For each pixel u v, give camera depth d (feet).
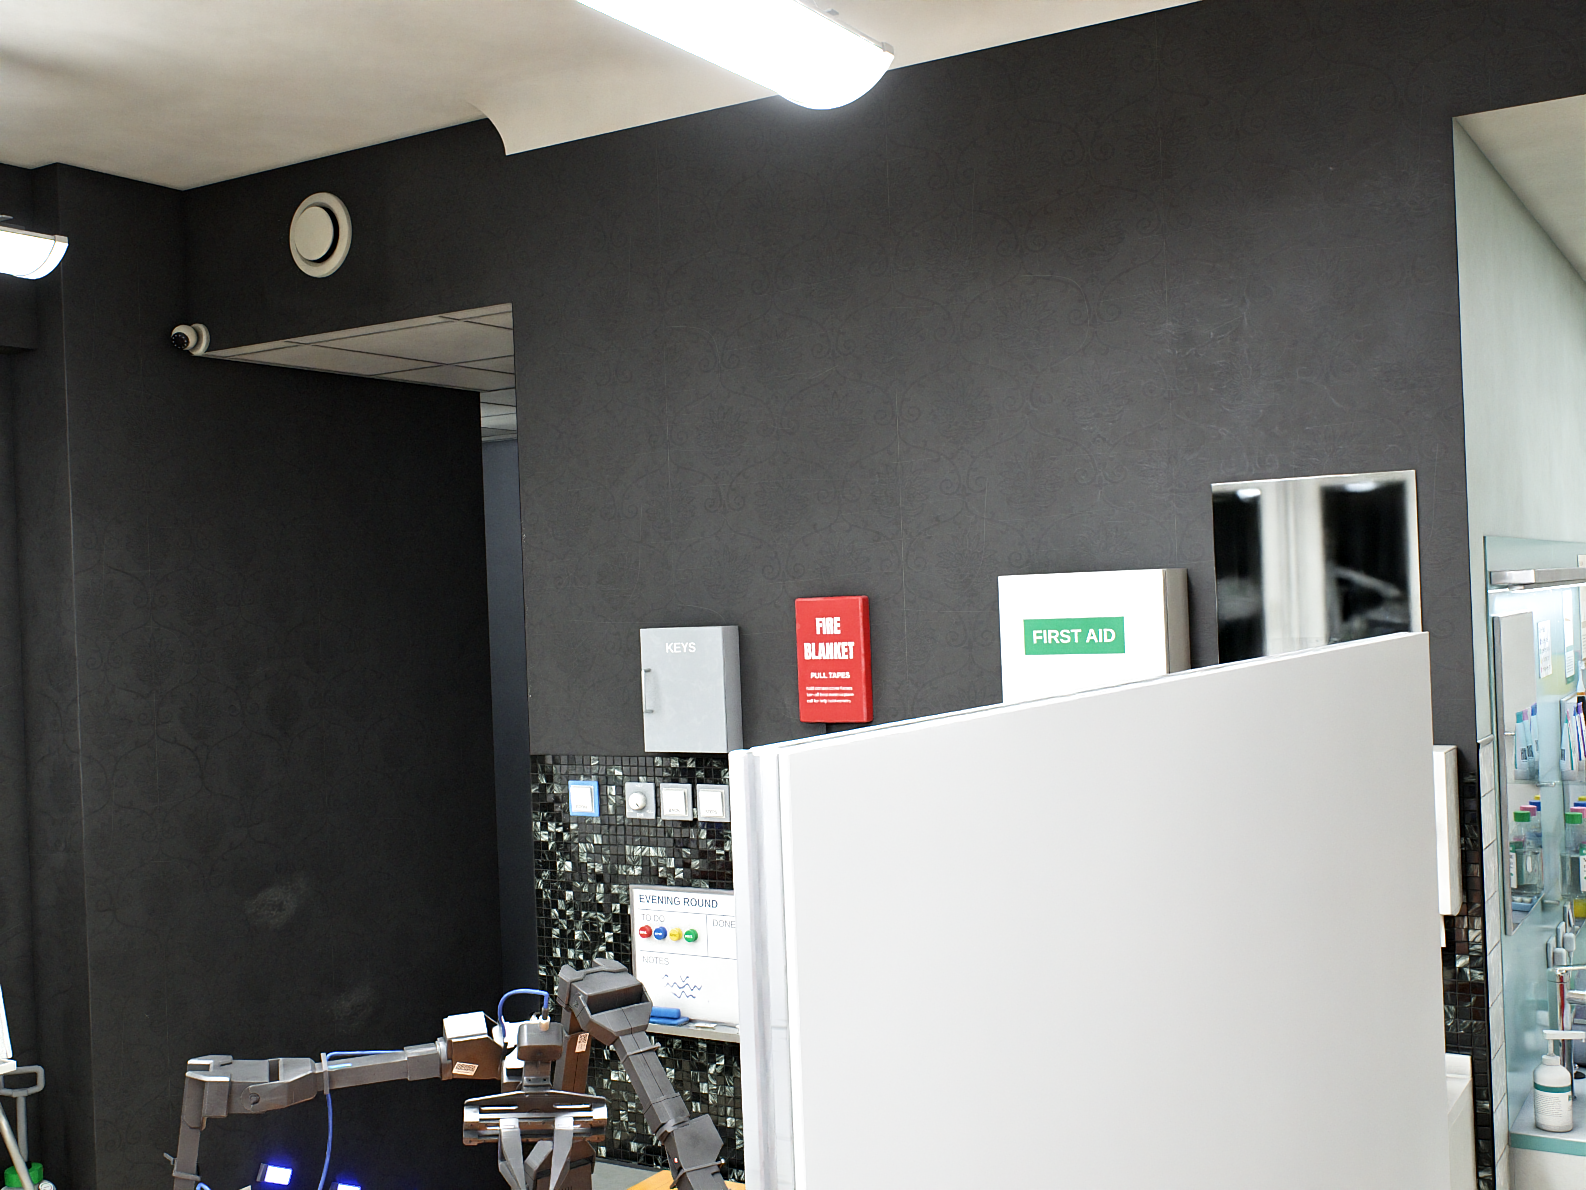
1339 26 10.723
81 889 15.297
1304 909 5.248
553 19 12.079
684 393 13.410
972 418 12.107
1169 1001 4.150
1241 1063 4.636
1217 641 11.210
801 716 12.755
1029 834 3.454
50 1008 15.566
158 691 16.014
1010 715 3.394
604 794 13.895
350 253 15.294
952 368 12.182
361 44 12.448
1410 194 10.519
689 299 13.367
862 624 12.478
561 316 14.042
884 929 2.910
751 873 2.704
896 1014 2.937
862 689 12.477
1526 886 11.513
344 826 17.980
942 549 12.252
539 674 14.239
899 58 12.336
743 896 2.709
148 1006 15.797
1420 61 10.473
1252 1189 4.683
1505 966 10.900
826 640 12.628
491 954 19.900
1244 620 11.098
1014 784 3.399
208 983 16.394
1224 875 4.563
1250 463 11.072
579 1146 7.562
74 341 15.363
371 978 18.239
